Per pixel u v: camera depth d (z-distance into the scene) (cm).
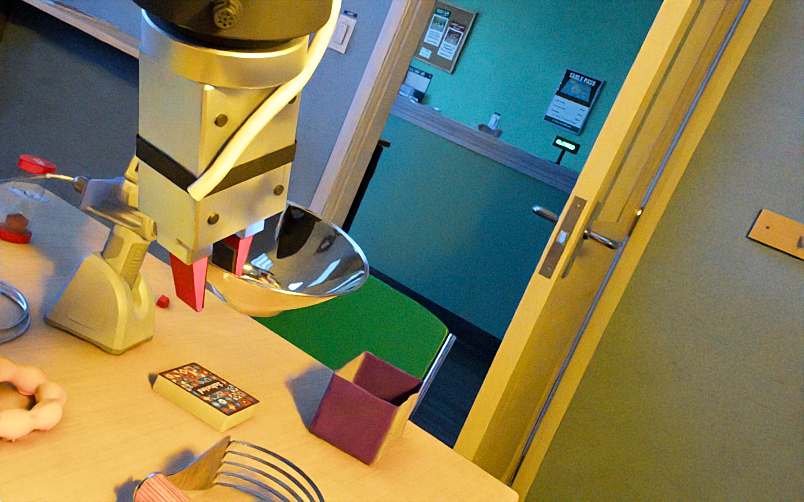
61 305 84.2
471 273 445.4
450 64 671.5
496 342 437.0
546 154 632.6
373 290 146.4
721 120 215.8
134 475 65.3
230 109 35.2
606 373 226.7
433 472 88.3
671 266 219.9
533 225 430.2
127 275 85.5
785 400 207.2
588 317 233.8
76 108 324.6
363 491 77.8
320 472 77.8
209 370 89.2
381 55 261.7
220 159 35.4
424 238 459.2
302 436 83.3
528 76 641.7
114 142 315.1
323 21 34.0
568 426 231.1
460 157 450.9
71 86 326.2
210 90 33.6
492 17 657.5
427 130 460.8
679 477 217.6
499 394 142.2
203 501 65.7
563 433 231.7
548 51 635.1
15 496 57.8
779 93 210.2
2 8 338.4
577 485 229.5
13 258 97.4
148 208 39.5
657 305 221.2
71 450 65.2
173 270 42.7
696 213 217.6
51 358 77.9
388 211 470.5
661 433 219.9
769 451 208.5
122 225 84.0
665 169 220.5
